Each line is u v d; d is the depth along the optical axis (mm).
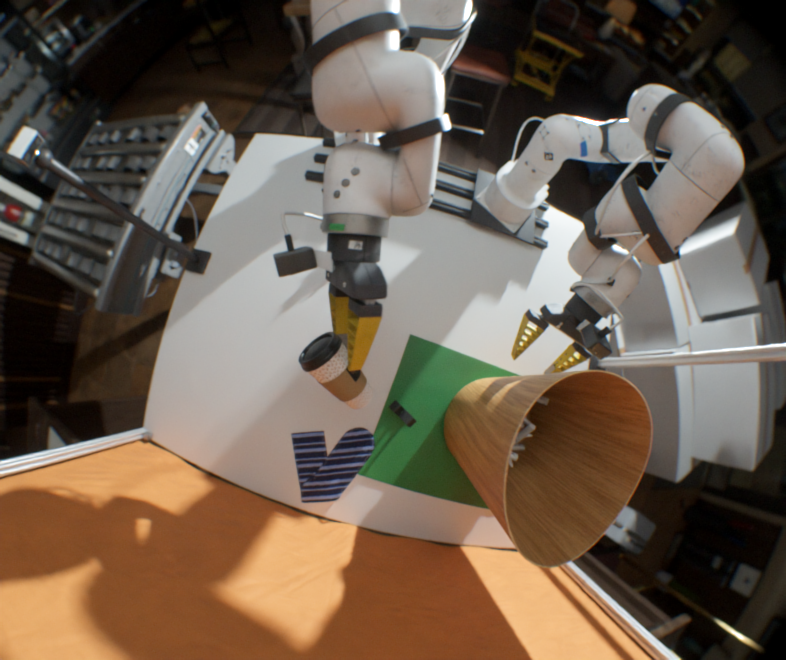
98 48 1014
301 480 515
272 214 585
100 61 1150
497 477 240
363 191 235
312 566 349
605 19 1448
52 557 123
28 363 961
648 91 125
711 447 495
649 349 793
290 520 466
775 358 112
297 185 594
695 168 117
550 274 568
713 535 838
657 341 746
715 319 654
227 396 537
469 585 361
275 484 516
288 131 1562
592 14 1483
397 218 582
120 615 122
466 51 907
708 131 86
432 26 171
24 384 931
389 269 568
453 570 407
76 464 300
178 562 245
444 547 490
